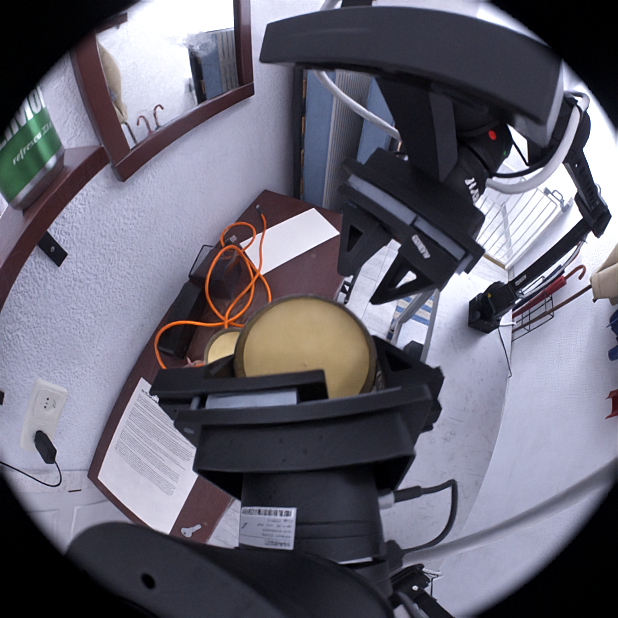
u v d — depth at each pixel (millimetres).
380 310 1416
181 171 384
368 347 149
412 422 91
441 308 721
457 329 692
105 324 353
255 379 103
